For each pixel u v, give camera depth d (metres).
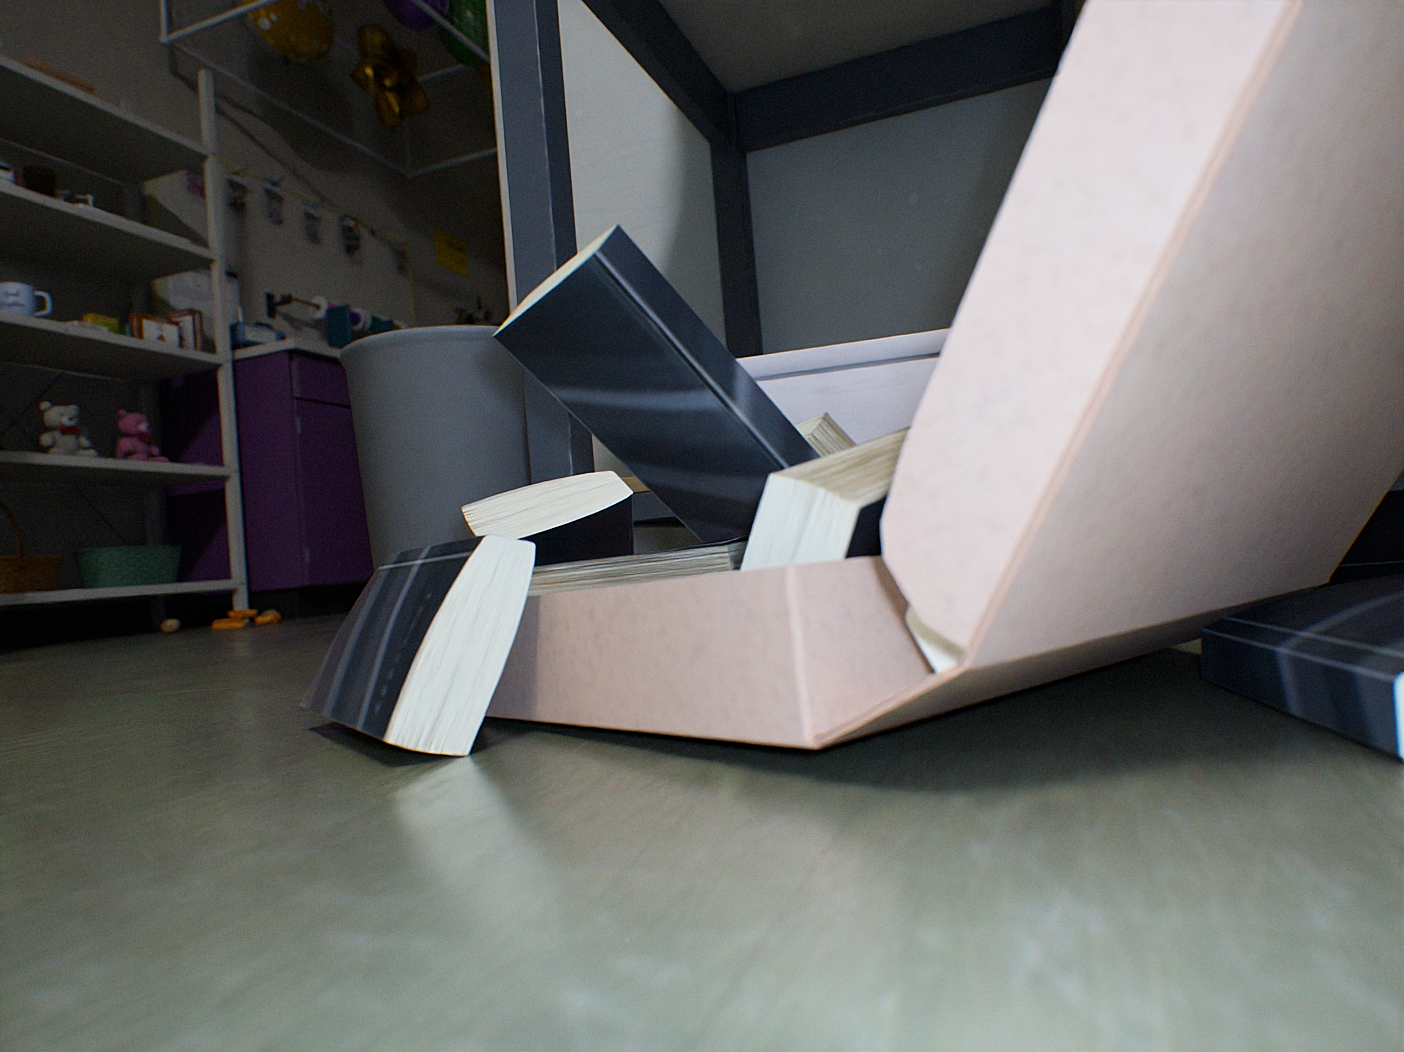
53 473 2.548
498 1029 0.173
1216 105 0.221
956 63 1.409
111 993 0.204
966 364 0.271
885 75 1.448
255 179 3.615
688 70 1.358
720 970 0.190
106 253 2.805
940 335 0.903
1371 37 0.234
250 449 3.006
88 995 0.204
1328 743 0.331
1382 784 0.278
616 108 1.694
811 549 0.368
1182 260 0.236
